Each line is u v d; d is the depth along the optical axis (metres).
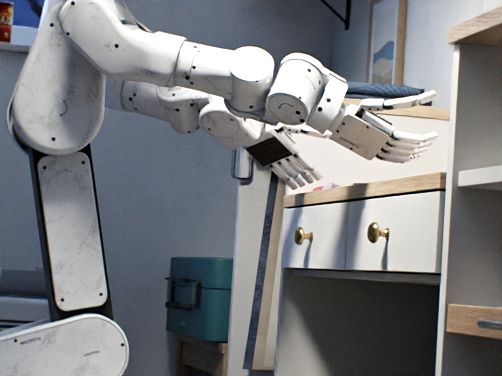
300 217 2.820
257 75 2.370
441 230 2.098
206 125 2.650
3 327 3.614
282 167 2.787
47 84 2.460
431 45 3.319
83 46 2.383
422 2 3.402
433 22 3.318
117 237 3.955
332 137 2.425
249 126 2.662
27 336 2.445
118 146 3.967
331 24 4.128
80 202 2.516
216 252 4.018
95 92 2.477
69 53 2.471
